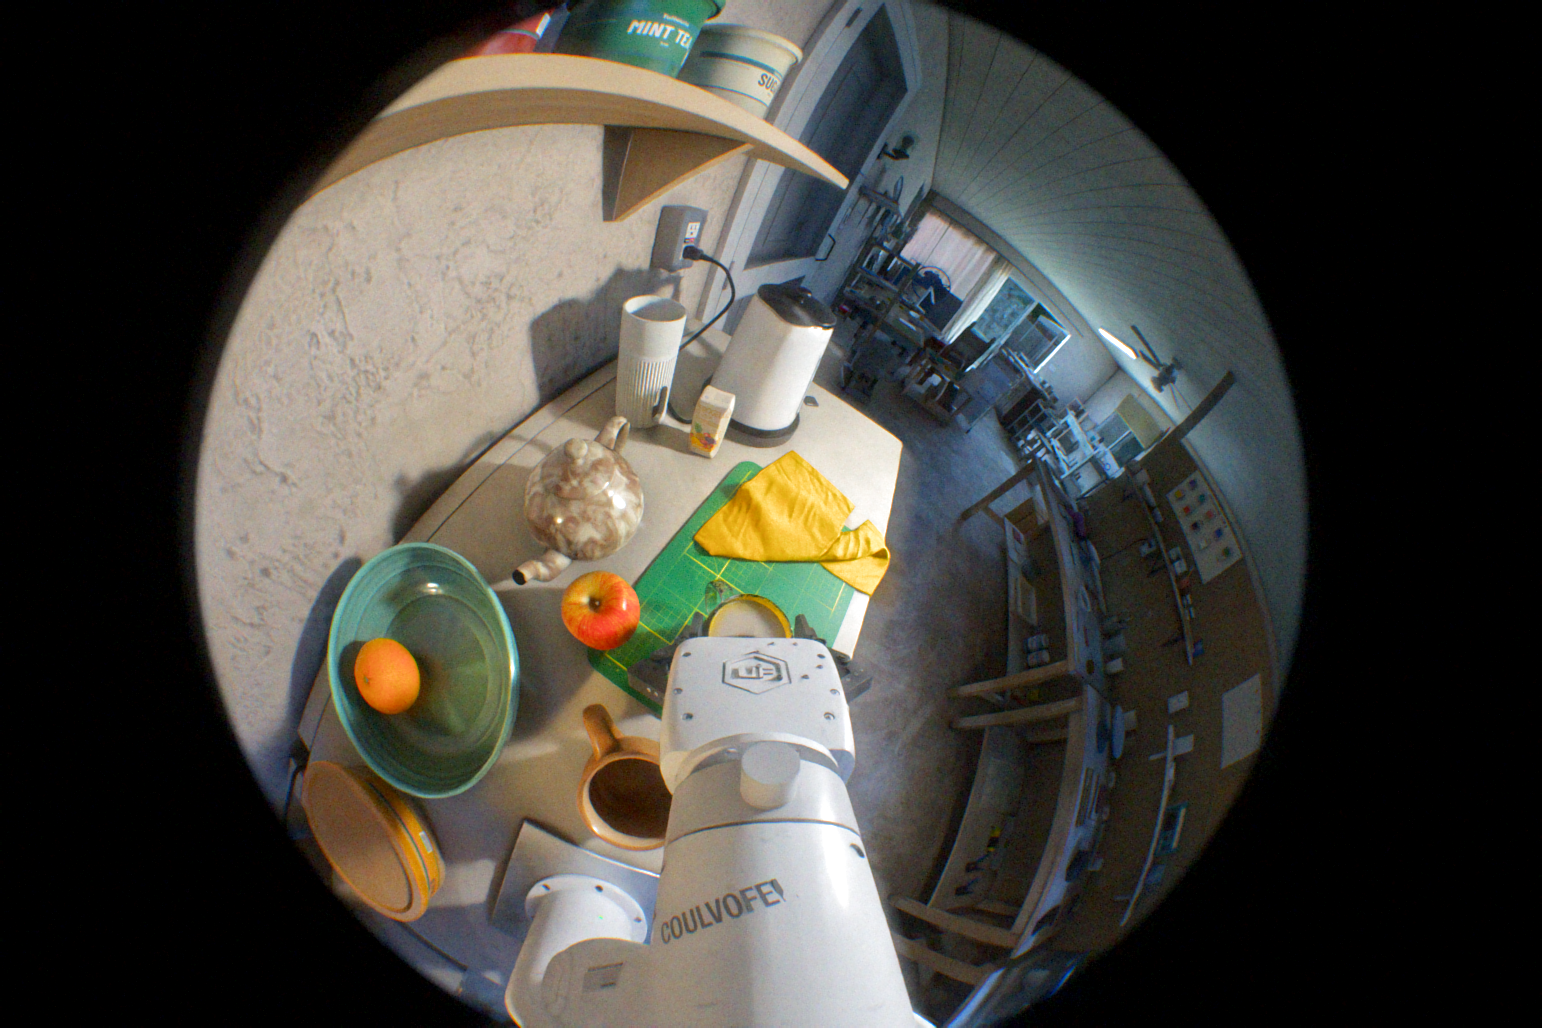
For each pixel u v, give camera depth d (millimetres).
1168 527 838
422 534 278
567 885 154
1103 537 1348
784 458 528
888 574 1688
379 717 150
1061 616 1456
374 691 135
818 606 416
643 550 378
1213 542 482
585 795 170
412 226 90
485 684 236
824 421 623
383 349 146
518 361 339
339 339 91
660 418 476
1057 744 996
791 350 390
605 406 464
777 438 516
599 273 360
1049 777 905
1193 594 563
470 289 202
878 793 1083
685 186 342
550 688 270
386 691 144
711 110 93
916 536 1919
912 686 1400
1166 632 670
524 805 197
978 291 4134
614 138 179
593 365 501
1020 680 1054
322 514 138
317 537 135
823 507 490
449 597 254
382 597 203
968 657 1604
